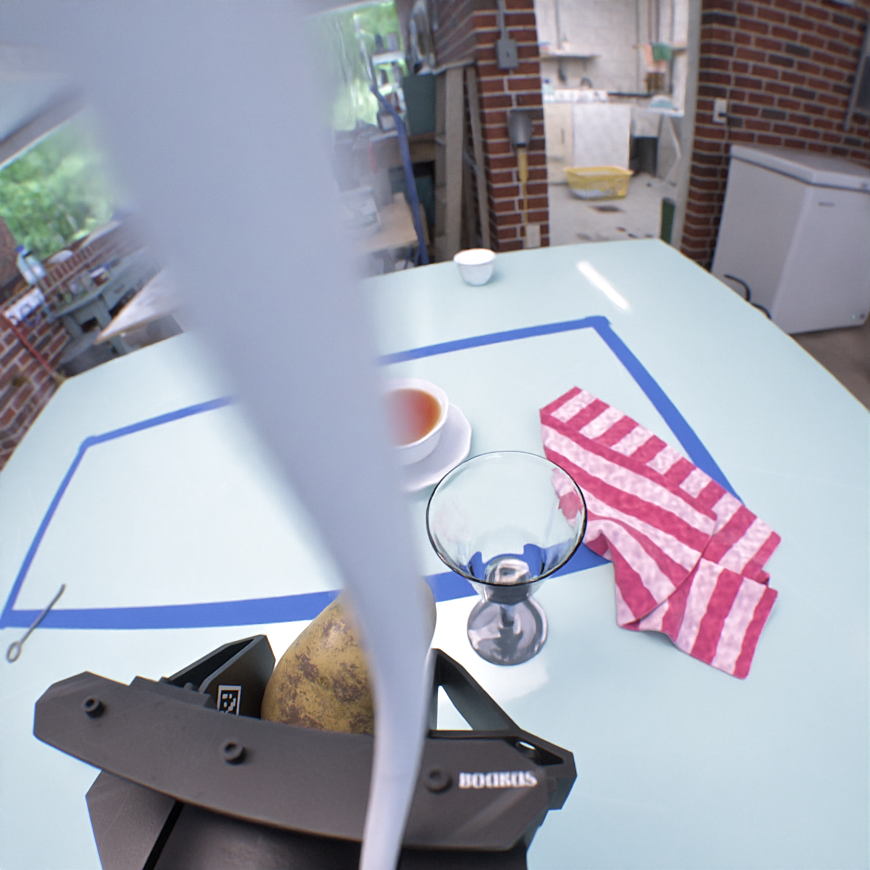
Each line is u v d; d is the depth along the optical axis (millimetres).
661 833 178
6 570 415
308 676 115
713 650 254
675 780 200
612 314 592
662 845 172
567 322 590
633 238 2575
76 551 424
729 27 1030
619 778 212
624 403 458
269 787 52
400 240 933
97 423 636
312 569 372
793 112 1277
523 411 474
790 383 435
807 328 1533
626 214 2980
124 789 66
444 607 330
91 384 767
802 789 165
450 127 1452
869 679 196
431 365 562
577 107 3217
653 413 439
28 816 195
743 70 1165
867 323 1597
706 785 191
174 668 310
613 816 194
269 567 379
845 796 150
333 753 60
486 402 494
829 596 253
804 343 1548
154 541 420
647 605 278
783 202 1183
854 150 1366
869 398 1238
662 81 3086
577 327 578
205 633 334
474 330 608
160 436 562
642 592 282
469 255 713
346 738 63
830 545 283
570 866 176
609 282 667
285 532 406
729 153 1479
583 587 320
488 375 528
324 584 360
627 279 669
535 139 1466
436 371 550
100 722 58
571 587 322
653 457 393
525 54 1192
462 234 2283
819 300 1412
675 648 267
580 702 256
